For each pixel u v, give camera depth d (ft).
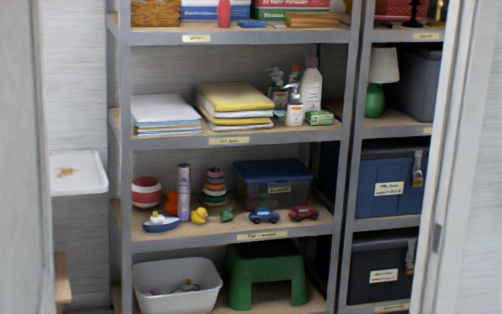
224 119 9.203
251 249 10.574
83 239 10.593
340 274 10.372
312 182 11.396
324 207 10.573
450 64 5.645
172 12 8.749
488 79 5.576
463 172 5.783
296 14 9.113
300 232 9.942
